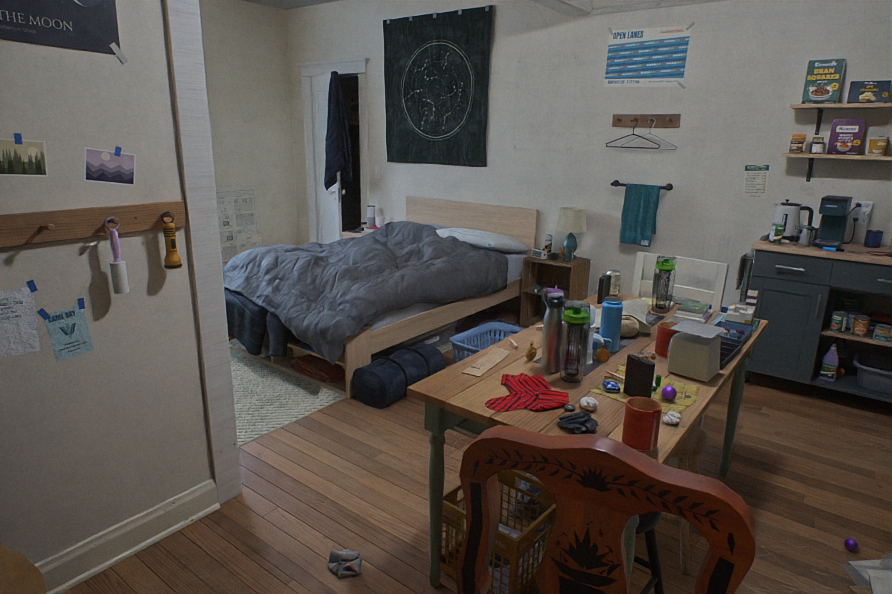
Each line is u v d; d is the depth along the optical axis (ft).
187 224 6.752
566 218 14.297
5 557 5.146
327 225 20.456
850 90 10.769
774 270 10.991
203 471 7.554
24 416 5.782
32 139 5.420
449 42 16.172
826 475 8.742
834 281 10.439
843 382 11.016
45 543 6.157
